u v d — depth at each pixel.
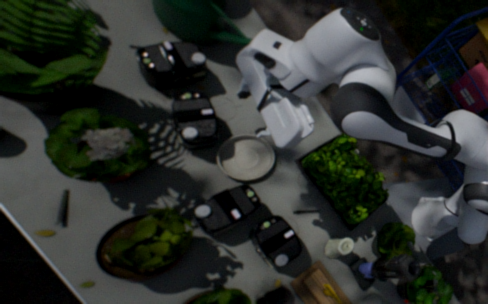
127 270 0.648
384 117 0.519
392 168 1.991
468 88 1.611
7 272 1.017
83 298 0.661
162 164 0.802
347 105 0.495
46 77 0.569
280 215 0.927
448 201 1.193
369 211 0.985
